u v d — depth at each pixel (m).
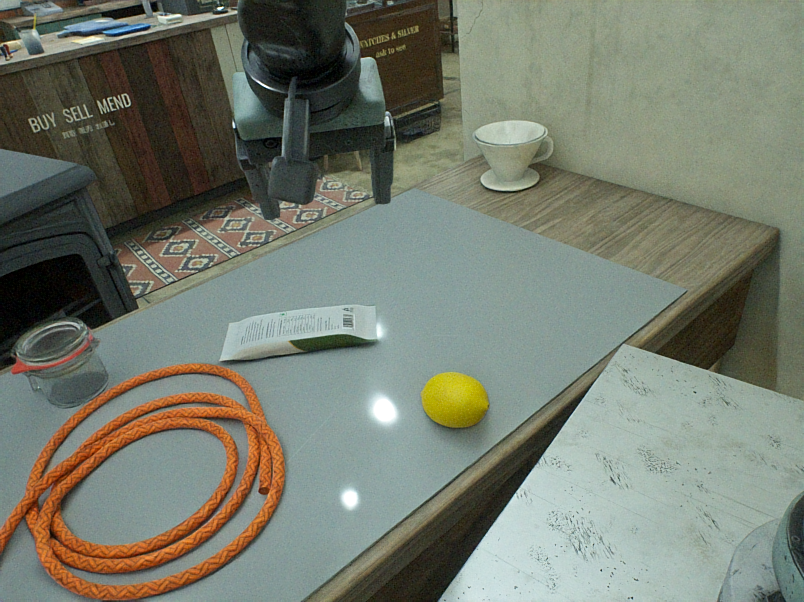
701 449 0.502
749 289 0.932
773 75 0.778
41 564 0.521
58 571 0.498
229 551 0.501
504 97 1.132
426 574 0.583
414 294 0.805
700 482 0.476
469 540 0.616
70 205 1.510
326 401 0.652
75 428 0.658
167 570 0.503
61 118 2.849
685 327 0.791
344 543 0.507
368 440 0.599
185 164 3.315
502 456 0.571
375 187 0.389
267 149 0.328
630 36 0.898
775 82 0.780
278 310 0.807
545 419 0.603
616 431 0.527
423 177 3.469
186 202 3.429
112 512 0.559
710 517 0.451
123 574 0.505
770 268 0.893
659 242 0.856
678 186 0.946
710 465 0.488
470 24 1.117
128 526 0.544
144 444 0.627
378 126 0.327
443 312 0.764
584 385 0.636
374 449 0.589
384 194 0.396
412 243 0.921
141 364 0.741
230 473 0.569
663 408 0.544
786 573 0.318
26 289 1.863
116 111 2.990
